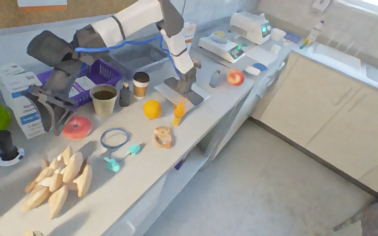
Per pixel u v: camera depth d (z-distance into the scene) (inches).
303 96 75.06
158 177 24.33
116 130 28.16
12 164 21.49
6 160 21.43
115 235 23.35
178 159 27.26
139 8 21.87
